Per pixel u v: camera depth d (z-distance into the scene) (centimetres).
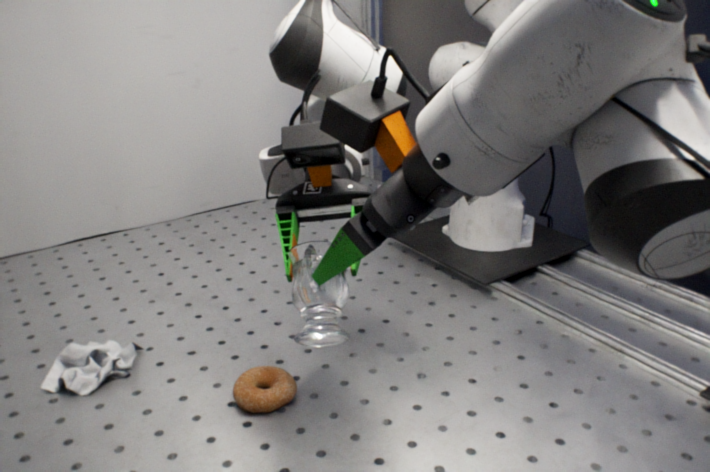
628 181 38.4
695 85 42.2
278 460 74.4
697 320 101.3
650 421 79.1
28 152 128.7
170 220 158.4
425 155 46.5
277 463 74.0
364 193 73.5
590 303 107.4
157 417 82.4
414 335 99.4
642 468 71.7
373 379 88.8
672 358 91.6
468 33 195.8
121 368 90.4
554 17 37.6
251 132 155.5
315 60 74.3
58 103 129.4
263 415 82.2
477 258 119.3
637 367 89.8
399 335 99.5
